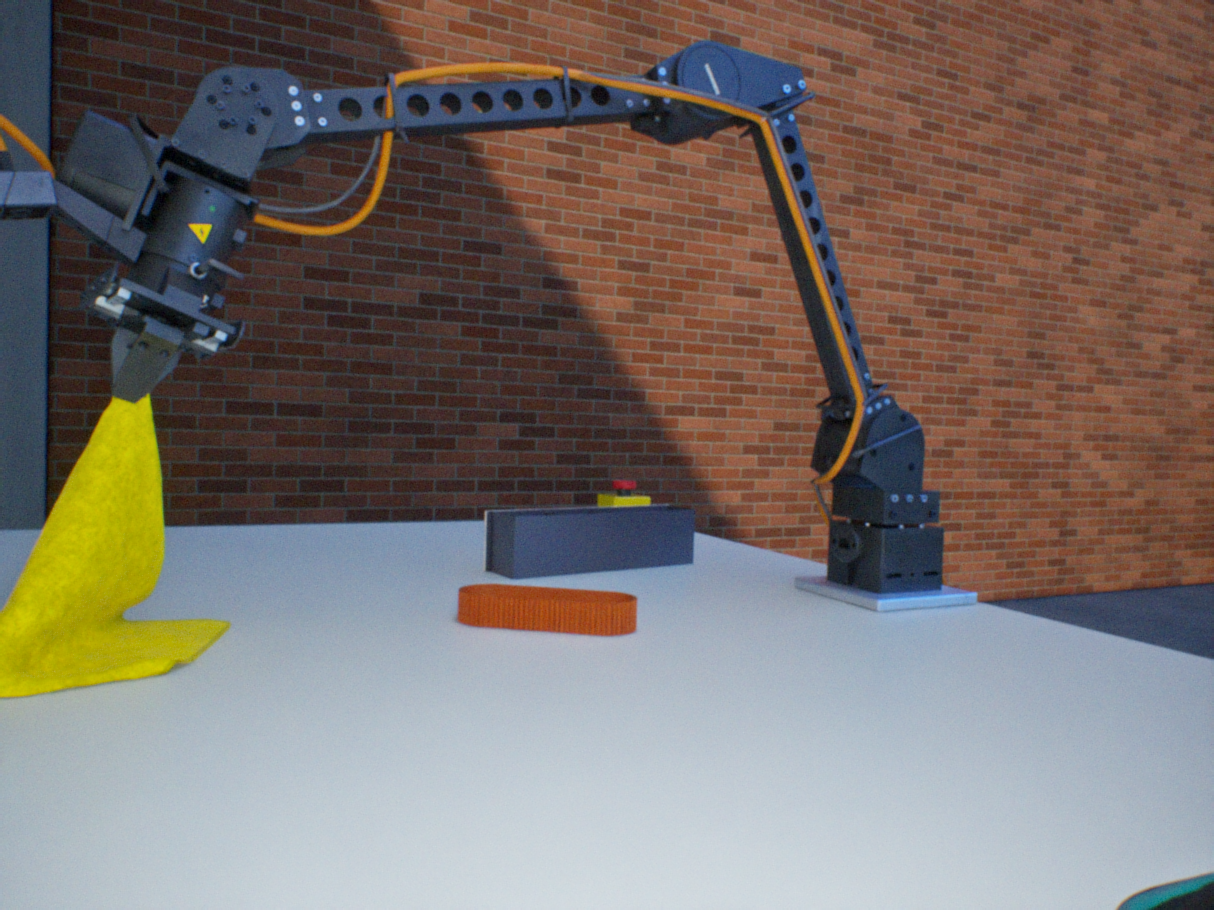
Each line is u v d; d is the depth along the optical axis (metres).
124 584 0.627
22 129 2.864
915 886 0.327
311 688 0.542
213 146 0.611
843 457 0.842
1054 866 0.345
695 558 1.135
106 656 0.589
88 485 0.576
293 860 0.332
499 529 0.965
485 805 0.384
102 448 0.591
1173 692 0.592
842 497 0.916
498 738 0.466
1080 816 0.392
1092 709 0.549
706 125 0.778
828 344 0.866
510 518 0.944
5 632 0.510
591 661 0.624
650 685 0.571
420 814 0.374
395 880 0.319
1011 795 0.413
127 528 0.606
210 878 0.317
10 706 0.492
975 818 0.387
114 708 0.494
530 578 0.950
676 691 0.559
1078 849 0.361
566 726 0.488
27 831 0.348
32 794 0.381
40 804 0.372
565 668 0.604
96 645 0.613
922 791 0.414
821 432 0.914
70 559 0.550
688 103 0.752
